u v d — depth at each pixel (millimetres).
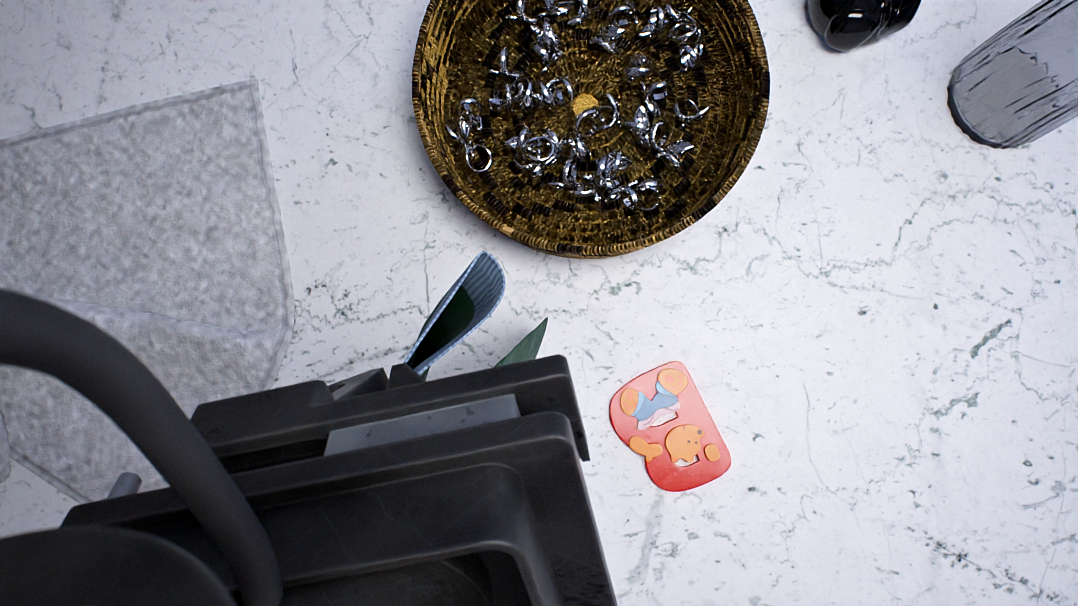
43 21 583
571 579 155
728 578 509
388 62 562
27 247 561
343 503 133
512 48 549
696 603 508
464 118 537
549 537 147
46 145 569
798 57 543
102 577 62
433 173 551
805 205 531
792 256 528
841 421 515
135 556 63
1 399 550
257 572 114
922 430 511
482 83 548
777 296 526
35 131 571
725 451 512
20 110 577
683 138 534
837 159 533
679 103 537
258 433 150
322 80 564
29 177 567
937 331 517
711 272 531
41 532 67
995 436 507
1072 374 508
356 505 132
